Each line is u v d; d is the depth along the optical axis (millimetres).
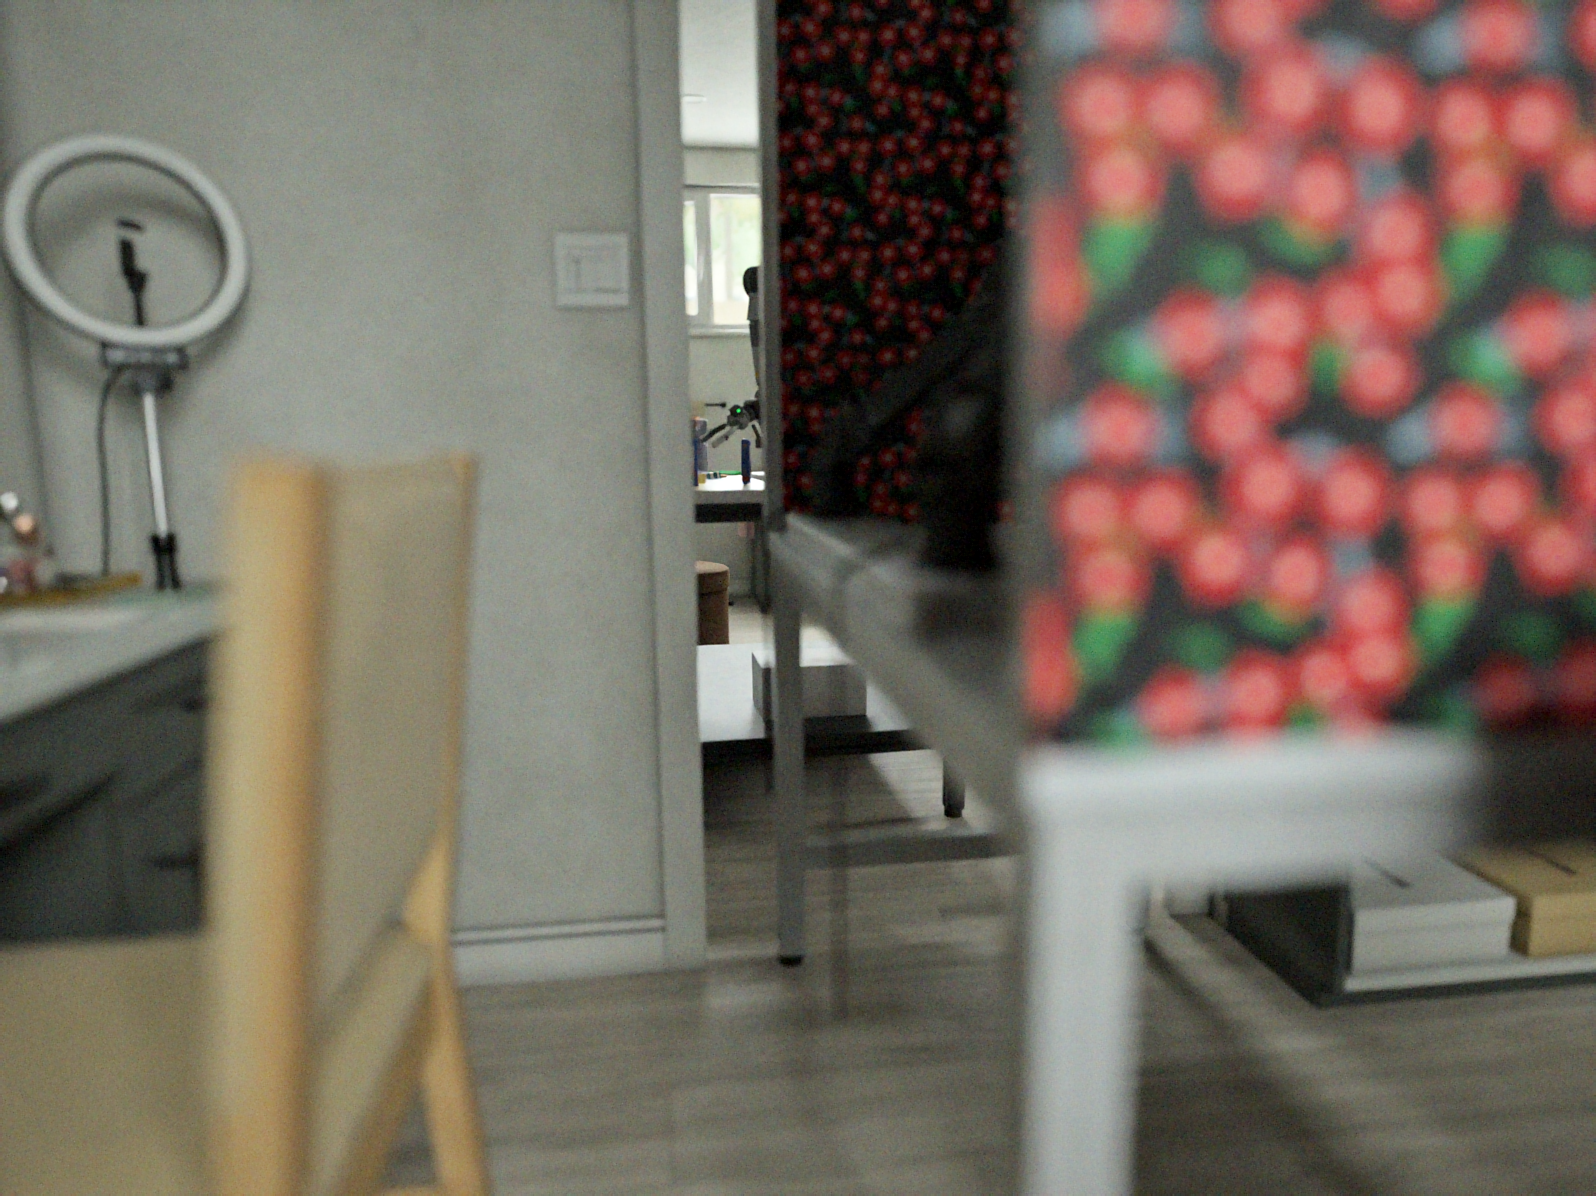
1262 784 483
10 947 942
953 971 1747
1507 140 448
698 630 3791
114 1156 625
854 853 1756
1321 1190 1229
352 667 578
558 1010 1643
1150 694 462
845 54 1619
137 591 1102
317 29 1487
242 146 1497
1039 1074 502
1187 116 426
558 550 1640
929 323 1698
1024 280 459
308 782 513
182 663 1046
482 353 1582
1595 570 481
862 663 925
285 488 478
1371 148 443
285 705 492
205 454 1552
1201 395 446
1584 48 445
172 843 1014
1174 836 492
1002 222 1693
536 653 1660
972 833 1790
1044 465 443
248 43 1478
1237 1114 1369
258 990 511
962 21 1638
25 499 1486
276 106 1495
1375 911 1557
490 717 1666
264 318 1535
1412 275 453
